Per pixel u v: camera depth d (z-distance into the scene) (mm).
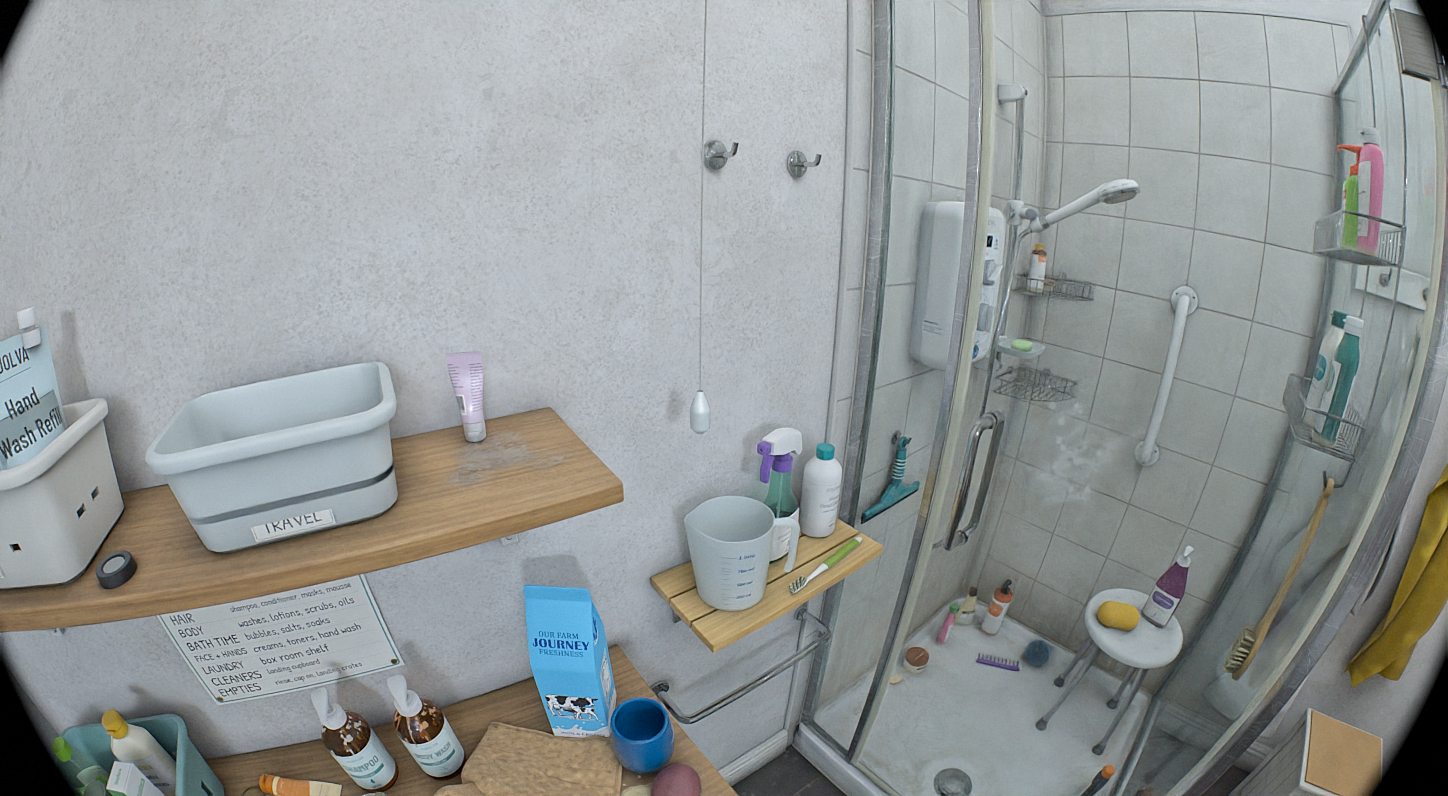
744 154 653
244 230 333
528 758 495
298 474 282
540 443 484
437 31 392
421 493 378
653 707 546
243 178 320
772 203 703
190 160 279
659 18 526
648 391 659
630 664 696
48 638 178
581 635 514
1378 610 475
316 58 329
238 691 372
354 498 317
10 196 136
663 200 601
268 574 252
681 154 598
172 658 313
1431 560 325
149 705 280
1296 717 622
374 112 382
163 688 299
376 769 401
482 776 433
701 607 680
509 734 536
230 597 233
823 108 715
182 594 207
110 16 165
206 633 346
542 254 529
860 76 733
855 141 761
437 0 380
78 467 187
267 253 354
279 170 341
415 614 524
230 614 368
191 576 220
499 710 580
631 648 762
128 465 282
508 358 535
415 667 534
